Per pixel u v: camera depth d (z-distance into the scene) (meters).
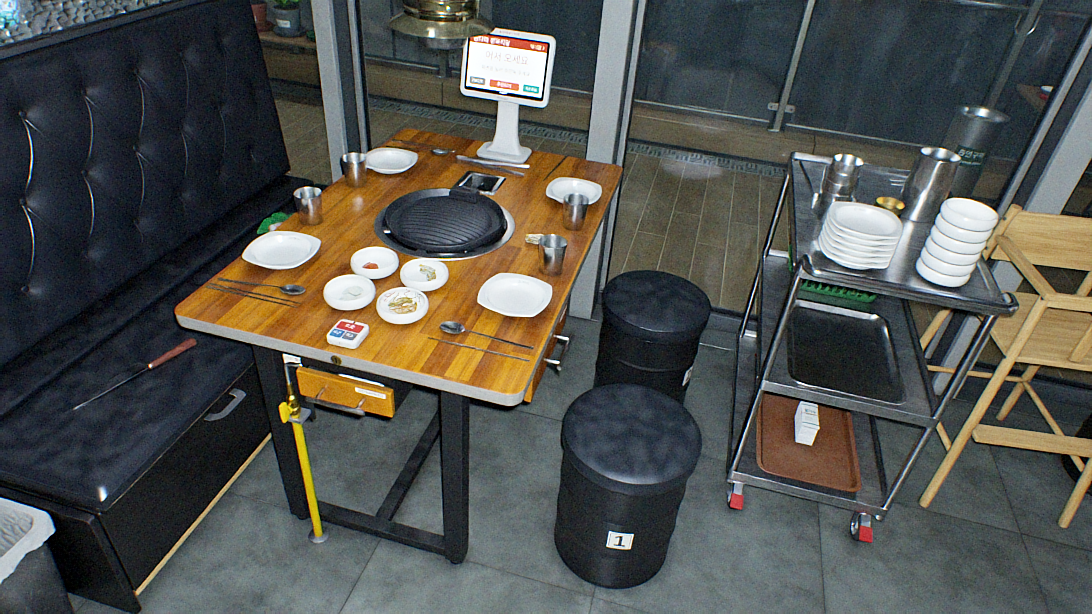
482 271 1.709
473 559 1.864
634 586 1.830
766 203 3.816
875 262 1.628
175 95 2.064
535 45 2.081
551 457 2.183
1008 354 1.856
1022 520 2.114
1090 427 2.223
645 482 1.565
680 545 1.949
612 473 1.574
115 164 1.895
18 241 1.659
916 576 1.923
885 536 2.027
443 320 1.533
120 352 1.789
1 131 1.587
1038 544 2.044
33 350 1.772
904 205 1.842
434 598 1.764
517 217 1.952
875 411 1.729
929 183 1.775
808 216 1.822
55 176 1.730
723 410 2.419
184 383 1.713
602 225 2.545
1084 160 2.010
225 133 2.293
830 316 2.064
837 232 1.557
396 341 1.461
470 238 1.816
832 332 1.997
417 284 1.590
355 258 1.678
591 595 1.803
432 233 1.806
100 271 1.899
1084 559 2.012
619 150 2.497
